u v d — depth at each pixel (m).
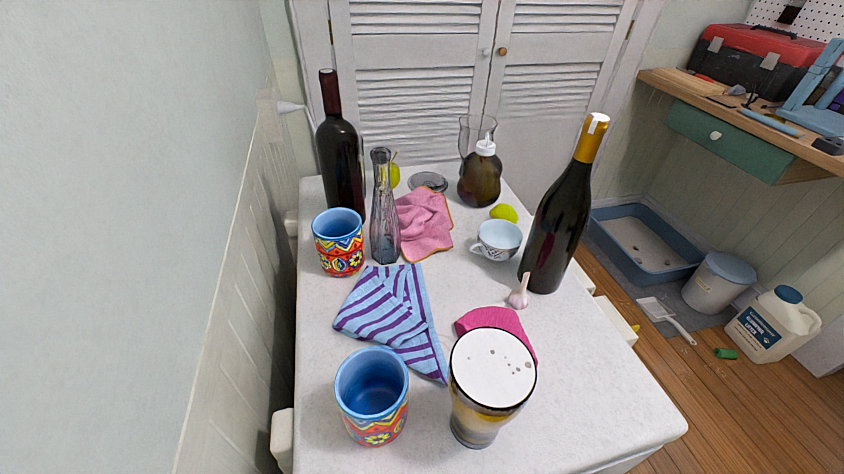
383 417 0.362
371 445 0.408
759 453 1.207
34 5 0.216
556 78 1.459
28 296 0.185
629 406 0.474
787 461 1.192
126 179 0.283
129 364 0.255
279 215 0.883
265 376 0.573
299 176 1.413
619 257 1.807
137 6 0.339
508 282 0.630
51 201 0.208
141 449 0.255
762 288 1.569
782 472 1.166
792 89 1.250
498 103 1.456
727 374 1.423
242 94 0.696
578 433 0.445
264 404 0.546
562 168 1.816
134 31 0.327
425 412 0.455
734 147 1.191
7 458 0.163
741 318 1.496
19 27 0.203
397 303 0.576
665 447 1.206
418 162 1.558
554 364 0.515
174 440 0.297
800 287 1.441
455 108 1.436
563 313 0.585
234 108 0.624
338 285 0.606
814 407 1.338
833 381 1.422
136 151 0.302
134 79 0.315
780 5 1.361
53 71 0.223
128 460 0.240
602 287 1.742
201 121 0.460
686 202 1.871
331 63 1.171
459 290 0.611
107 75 0.278
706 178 1.751
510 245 0.686
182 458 0.300
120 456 0.233
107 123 0.269
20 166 0.191
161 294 0.309
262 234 0.686
